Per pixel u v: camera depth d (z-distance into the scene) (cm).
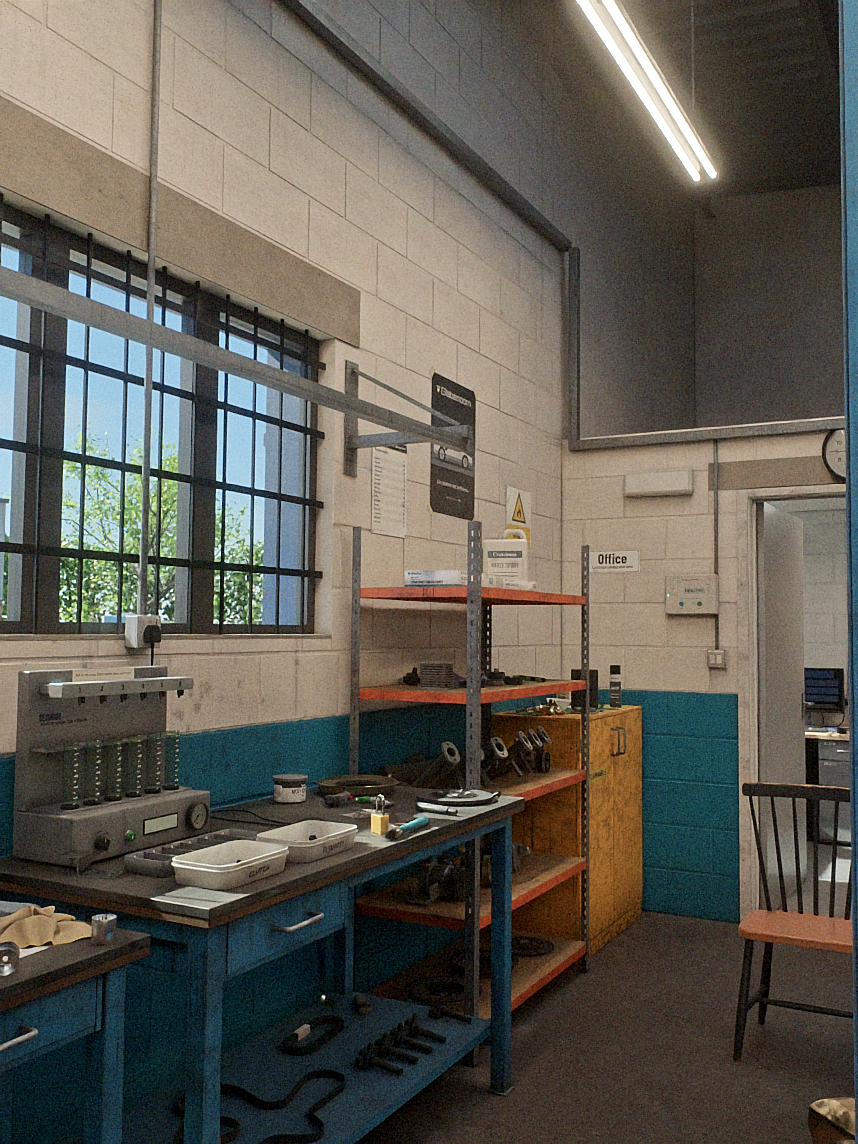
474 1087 321.1
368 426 386.1
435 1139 288.2
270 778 329.4
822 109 666.8
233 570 321.4
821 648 765.0
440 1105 308.8
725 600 514.3
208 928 194.7
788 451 503.8
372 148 392.6
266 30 335.4
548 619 539.6
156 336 221.7
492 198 488.3
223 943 202.6
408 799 321.1
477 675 343.5
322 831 256.6
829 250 778.4
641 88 370.5
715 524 515.7
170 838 251.0
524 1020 376.5
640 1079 327.9
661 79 373.6
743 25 578.5
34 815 230.7
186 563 302.6
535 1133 292.1
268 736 329.0
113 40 276.0
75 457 266.6
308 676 348.9
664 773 524.1
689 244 817.0
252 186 327.4
